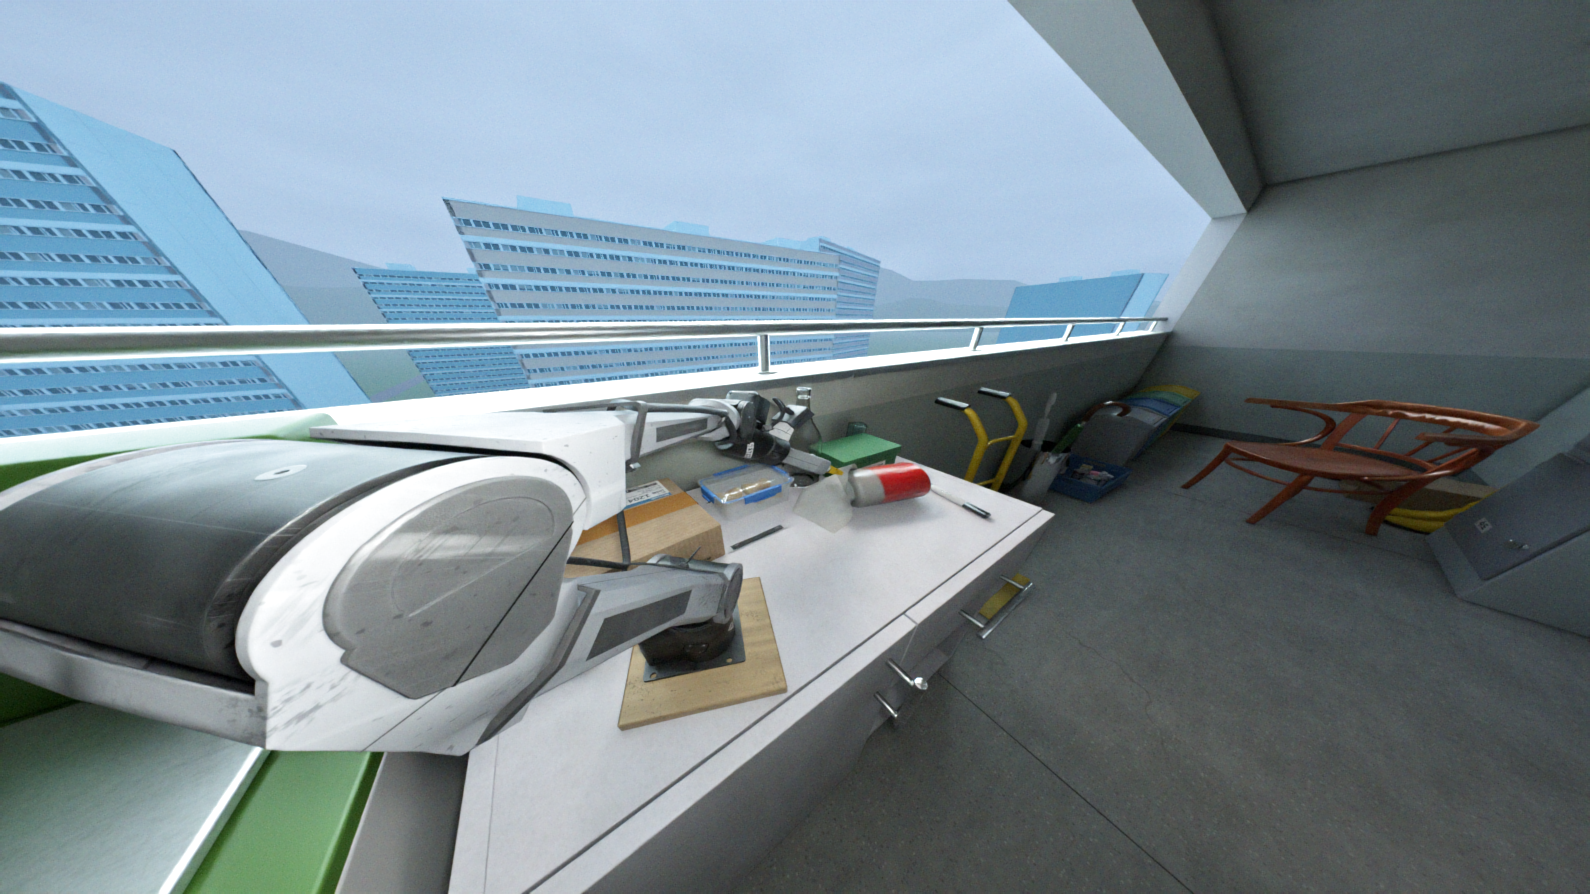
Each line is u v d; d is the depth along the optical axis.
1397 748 0.726
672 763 0.250
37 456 0.225
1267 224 2.146
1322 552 1.329
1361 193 1.885
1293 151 1.672
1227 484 1.877
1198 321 2.498
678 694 0.287
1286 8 0.894
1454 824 0.617
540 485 0.080
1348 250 1.967
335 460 0.066
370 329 0.378
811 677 0.309
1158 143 1.303
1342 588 1.153
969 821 0.627
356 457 0.068
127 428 0.368
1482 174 1.645
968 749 0.733
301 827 0.206
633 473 0.585
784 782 0.365
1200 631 1.001
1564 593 0.977
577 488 0.094
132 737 0.243
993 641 0.978
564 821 0.222
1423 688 0.842
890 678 0.426
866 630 0.356
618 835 0.216
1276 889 0.549
